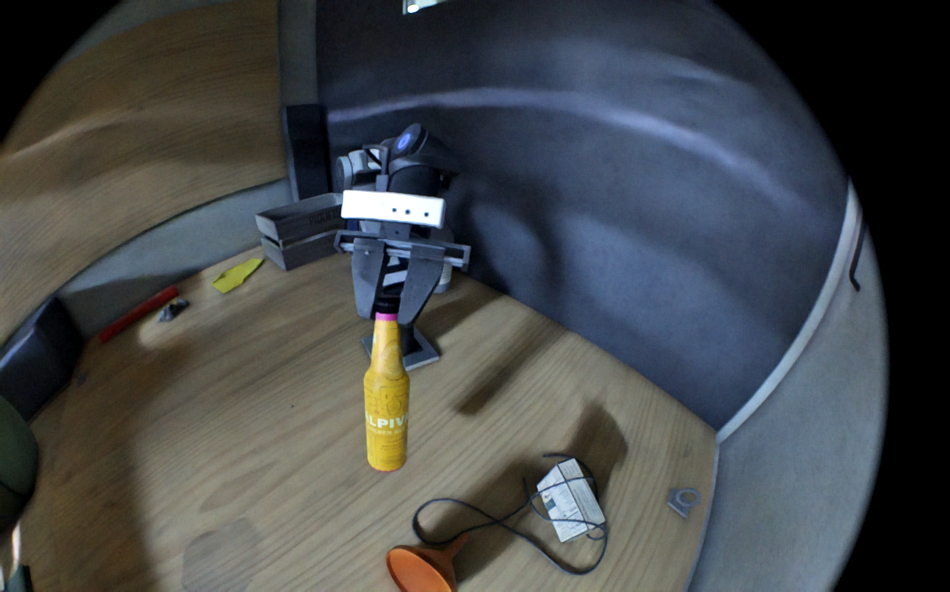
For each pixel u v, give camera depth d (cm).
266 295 83.4
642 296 50.7
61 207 34.4
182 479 38.8
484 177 65.7
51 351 42.5
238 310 77.7
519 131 50.5
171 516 33.3
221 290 88.0
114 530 27.5
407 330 56.5
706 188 27.0
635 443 45.4
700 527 30.0
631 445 45.2
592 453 44.7
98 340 70.4
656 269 45.1
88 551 21.5
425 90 58.6
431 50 47.2
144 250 78.5
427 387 56.4
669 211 36.3
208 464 41.8
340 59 67.2
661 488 37.7
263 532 34.7
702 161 24.5
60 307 51.3
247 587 28.1
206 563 29.3
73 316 60.7
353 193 21.1
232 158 84.5
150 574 24.6
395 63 56.9
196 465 41.3
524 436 48.1
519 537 35.4
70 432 39.4
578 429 48.6
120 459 38.6
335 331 69.1
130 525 29.5
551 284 69.1
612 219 47.5
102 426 43.4
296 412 51.3
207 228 96.5
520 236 68.5
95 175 41.3
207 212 92.3
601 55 24.2
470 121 57.3
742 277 28.7
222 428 47.6
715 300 36.2
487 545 34.9
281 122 88.7
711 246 32.2
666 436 45.7
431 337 67.5
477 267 85.9
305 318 73.4
